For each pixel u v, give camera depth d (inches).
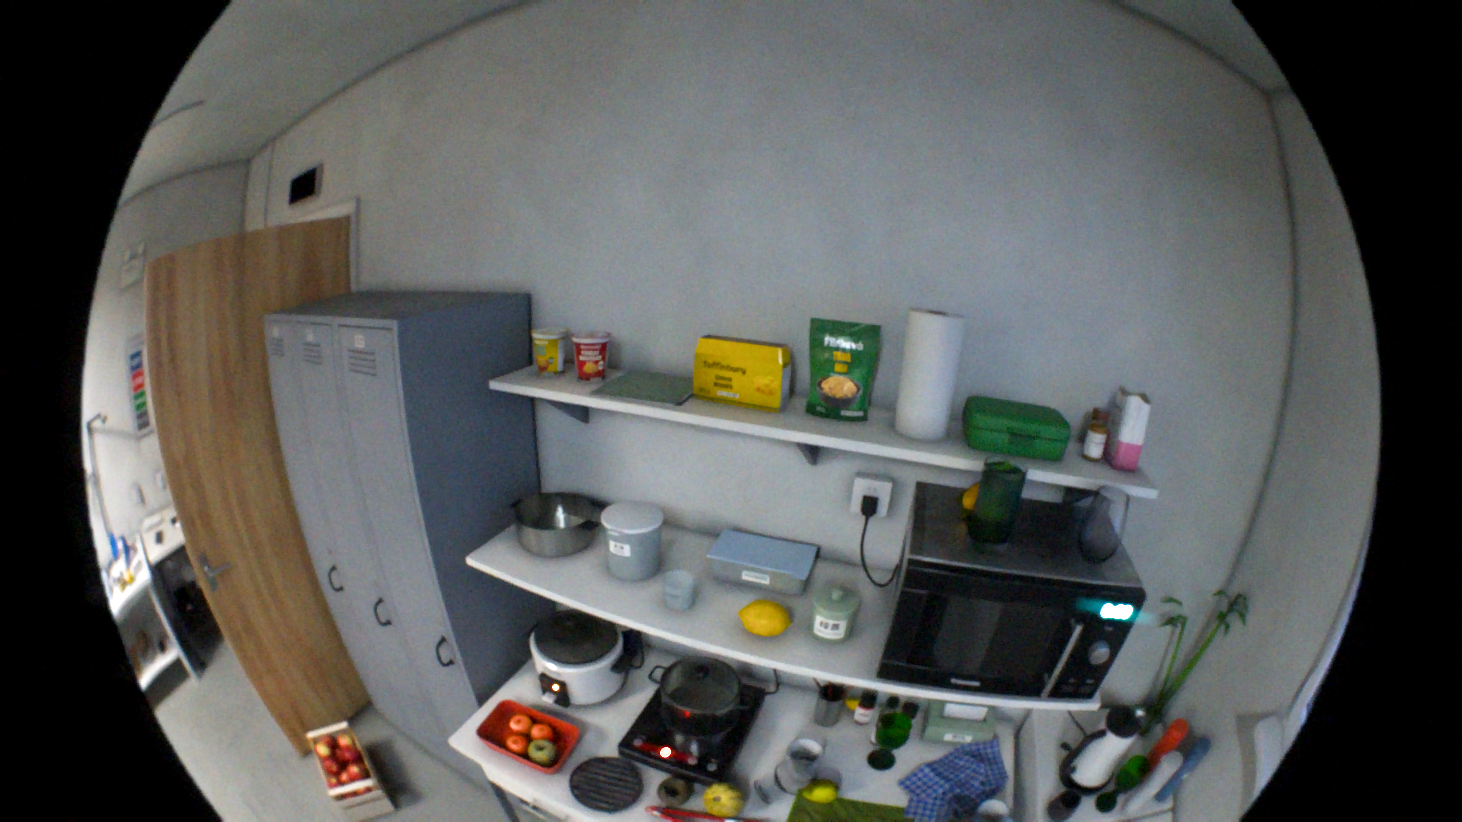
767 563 45.88
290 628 57.20
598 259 50.75
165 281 31.28
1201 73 24.18
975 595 30.92
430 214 56.67
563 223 50.92
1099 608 28.05
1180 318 33.80
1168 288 33.62
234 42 19.72
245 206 78.20
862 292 43.61
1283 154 21.03
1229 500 35.00
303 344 44.98
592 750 46.48
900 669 34.25
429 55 50.56
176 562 65.28
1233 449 33.90
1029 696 31.44
